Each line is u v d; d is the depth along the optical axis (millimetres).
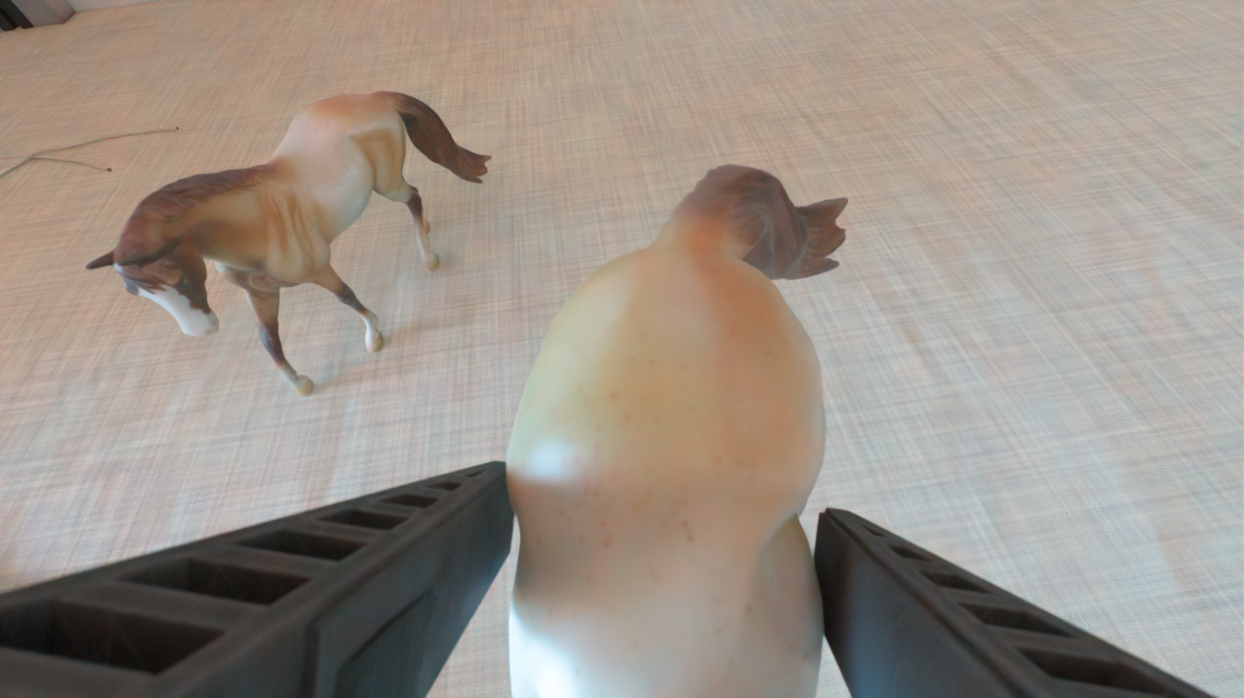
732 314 79
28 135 538
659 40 570
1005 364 306
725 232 95
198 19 688
